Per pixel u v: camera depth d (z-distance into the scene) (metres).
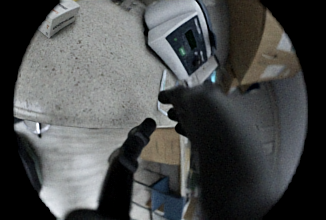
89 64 0.074
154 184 0.735
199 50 0.236
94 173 0.608
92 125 0.075
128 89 0.129
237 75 0.575
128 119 0.121
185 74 0.324
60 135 0.417
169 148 0.967
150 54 0.206
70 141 0.497
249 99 0.952
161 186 0.803
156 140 1.077
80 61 0.063
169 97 0.071
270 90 0.677
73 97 0.059
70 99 0.056
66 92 0.052
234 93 1.115
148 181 1.258
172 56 0.224
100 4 0.056
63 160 0.374
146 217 0.882
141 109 0.149
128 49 0.135
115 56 0.109
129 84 0.132
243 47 0.302
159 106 0.194
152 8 0.160
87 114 0.072
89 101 0.075
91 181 0.539
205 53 0.259
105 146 0.822
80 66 0.064
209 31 0.173
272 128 0.608
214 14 0.257
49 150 0.273
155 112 0.186
